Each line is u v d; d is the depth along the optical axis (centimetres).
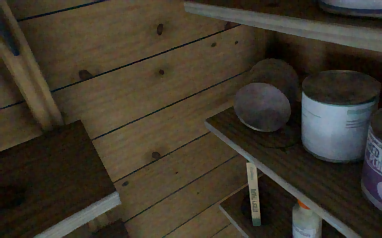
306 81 49.6
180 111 66.3
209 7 45.8
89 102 54.3
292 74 58.2
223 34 65.3
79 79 52.0
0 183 38.2
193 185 77.0
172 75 61.8
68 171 37.8
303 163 48.7
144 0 53.3
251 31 69.4
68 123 53.6
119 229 59.1
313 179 45.5
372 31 25.7
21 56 42.3
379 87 43.9
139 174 66.2
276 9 36.6
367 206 40.3
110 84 55.3
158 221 74.6
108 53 53.1
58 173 37.8
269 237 67.4
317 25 30.1
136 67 56.9
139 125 61.8
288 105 52.6
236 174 85.1
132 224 70.3
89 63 51.9
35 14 45.3
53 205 33.1
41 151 42.9
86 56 51.2
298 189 44.3
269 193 78.1
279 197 76.5
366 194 40.6
